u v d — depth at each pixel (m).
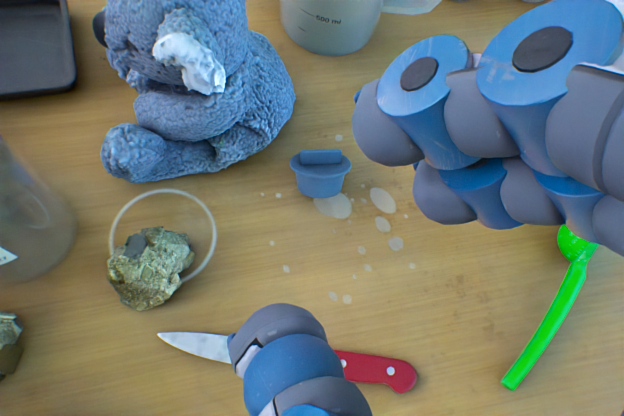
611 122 0.074
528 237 0.492
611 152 0.074
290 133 0.503
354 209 0.482
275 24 0.547
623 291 0.483
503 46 0.092
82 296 0.428
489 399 0.435
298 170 0.441
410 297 0.458
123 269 0.396
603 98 0.074
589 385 0.449
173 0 0.325
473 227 0.490
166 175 0.461
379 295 0.456
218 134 0.437
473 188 0.120
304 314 0.123
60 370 0.407
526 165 0.113
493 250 0.483
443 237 0.482
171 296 0.435
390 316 0.450
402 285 0.461
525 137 0.091
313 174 0.435
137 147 0.413
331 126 0.511
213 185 0.475
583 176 0.082
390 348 0.440
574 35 0.084
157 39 0.325
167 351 0.420
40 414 0.395
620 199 0.080
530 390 0.442
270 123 0.448
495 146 0.097
